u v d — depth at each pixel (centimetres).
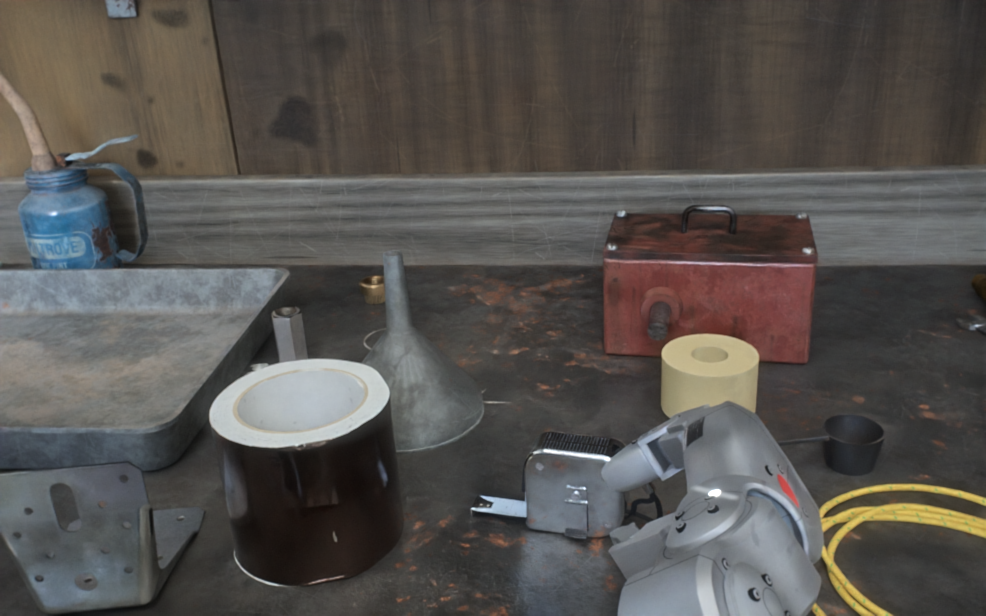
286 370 64.5
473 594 58.5
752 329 81.9
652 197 101.1
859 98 96.6
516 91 101.0
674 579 35.9
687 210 83.8
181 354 90.5
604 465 58.2
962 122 96.2
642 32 96.9
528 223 104.2
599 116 100.9
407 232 106.6
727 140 100.1
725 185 99.6
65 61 106.6
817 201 99.0
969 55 93.6
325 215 107.2
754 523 38.9
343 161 106.8
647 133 100.9
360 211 106.4
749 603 34.9
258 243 109.7
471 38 99.5
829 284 97.4
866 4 93.1
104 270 99.1
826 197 98.7
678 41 96.8
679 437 53.5
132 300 99.7
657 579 36.6
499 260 106.4
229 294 98.3
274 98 105.0
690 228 85.7
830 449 67.5
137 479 54.7
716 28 95.8
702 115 99.4
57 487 71.6
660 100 99.4
